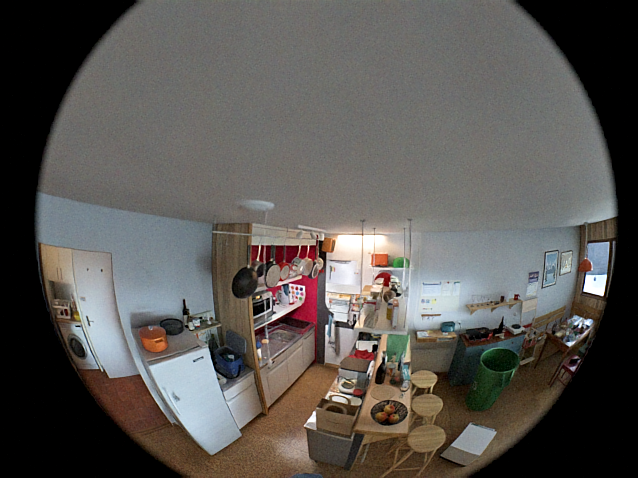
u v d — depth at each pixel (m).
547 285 1.247
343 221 1.276
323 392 1.871
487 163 0.245
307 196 0.594
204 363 0.864
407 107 0.163
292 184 0.467
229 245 1.611
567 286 0.902
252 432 0.908
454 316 2.002
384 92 0.146
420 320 2.199
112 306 0.962
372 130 0.219
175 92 0.112
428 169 0.324
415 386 1.211
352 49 0.098
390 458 0.537
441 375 1.833
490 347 1.358
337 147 0.272
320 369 2.480
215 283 1.661
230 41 0.077
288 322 2.715
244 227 1.552
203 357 0.876
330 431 0.665
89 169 0.154
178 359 0.681
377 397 0.864
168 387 0.495
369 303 1.305
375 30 0.076
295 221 1.345
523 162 0.192
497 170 0.259
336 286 2.747
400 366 1.181
